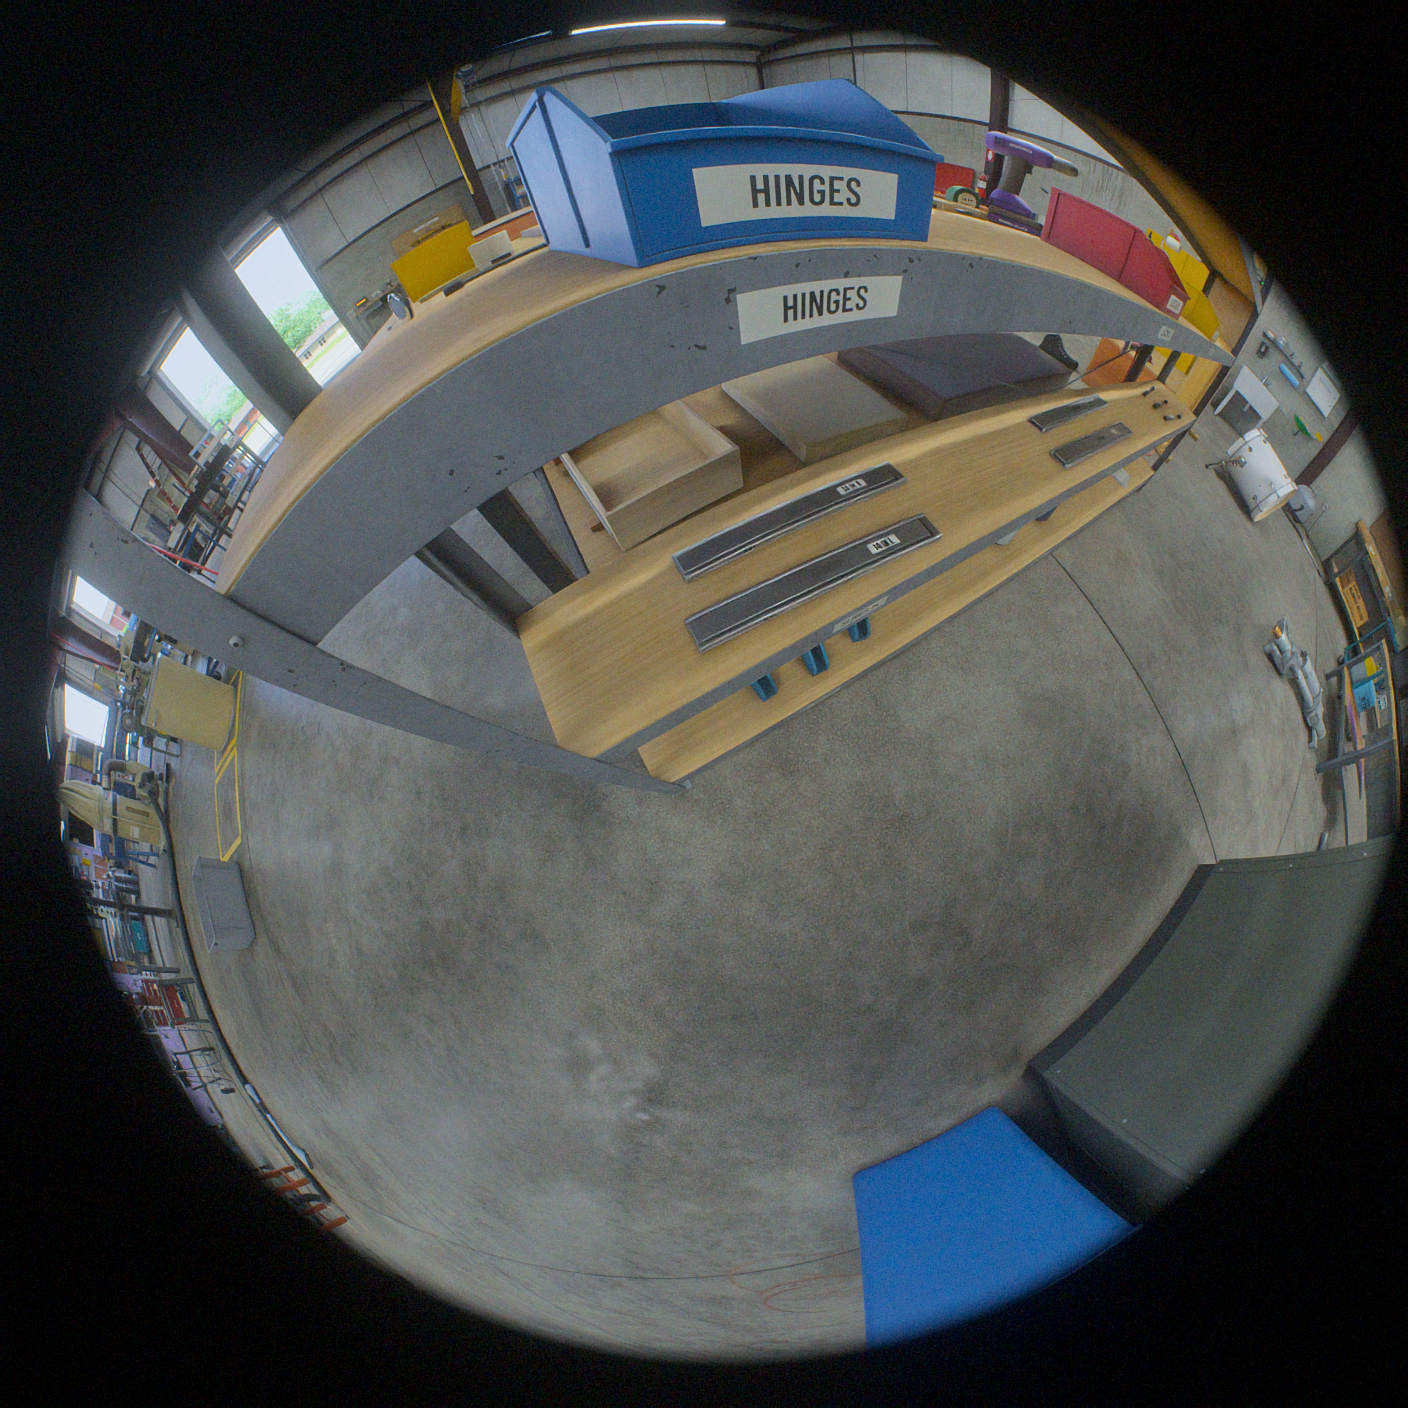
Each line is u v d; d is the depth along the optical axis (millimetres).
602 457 1000
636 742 459
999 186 213
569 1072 693
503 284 114
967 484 499
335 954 809
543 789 949
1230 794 660
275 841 971
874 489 492
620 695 446
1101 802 774
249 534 75
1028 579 996
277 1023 643
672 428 1009
